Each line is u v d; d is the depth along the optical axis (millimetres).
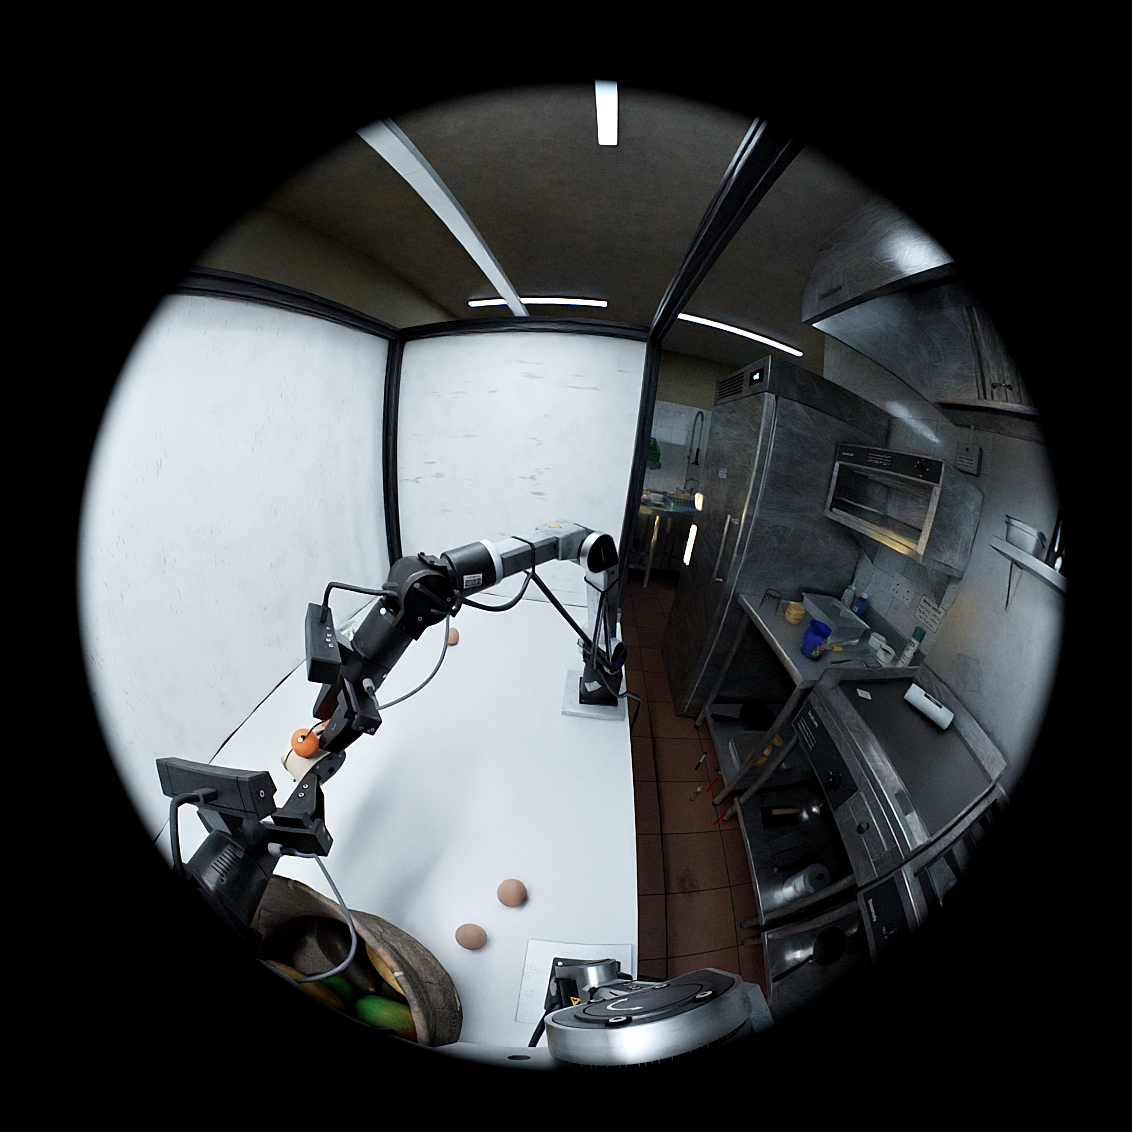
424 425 901
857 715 642
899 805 353
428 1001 73
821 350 1660
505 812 432
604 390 830
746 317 1658
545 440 907
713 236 233
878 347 516
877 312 454
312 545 665
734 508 1336
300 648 637
